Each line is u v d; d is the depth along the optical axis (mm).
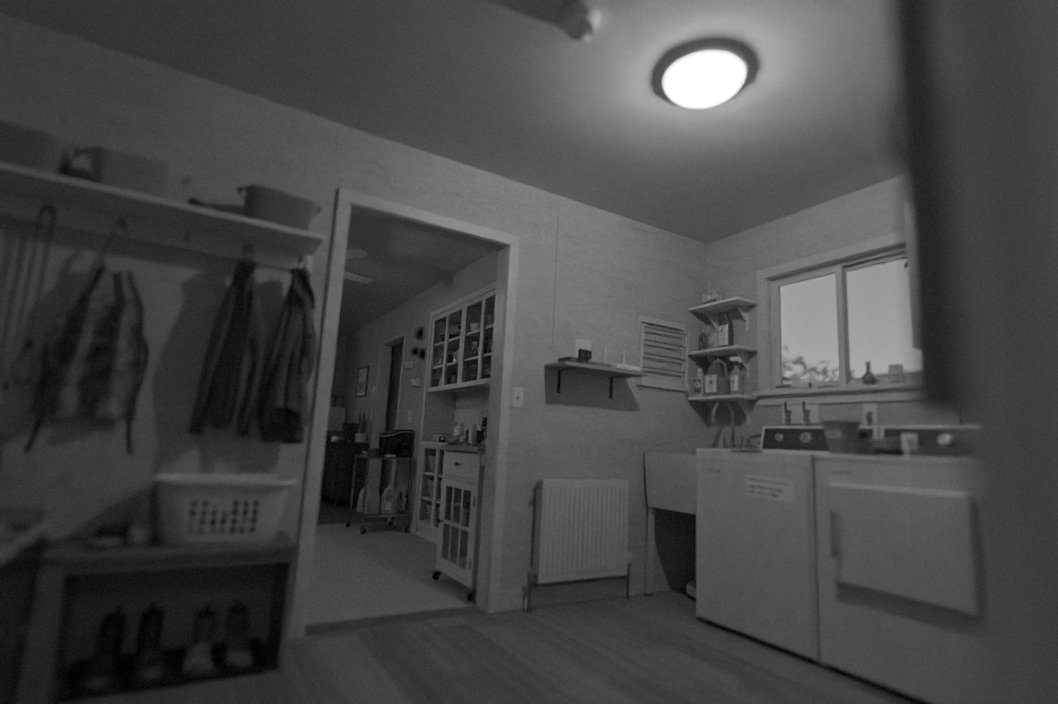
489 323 4559
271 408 2333
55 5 2104
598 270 3588
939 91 701
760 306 3674
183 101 2447
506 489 3070
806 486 2538
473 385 4577
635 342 3688
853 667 2270
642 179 3222
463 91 2496
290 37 2210
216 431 2377
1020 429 432
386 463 7137
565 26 2014
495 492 3015
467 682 2074
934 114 703
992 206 466
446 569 3448
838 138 2712
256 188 2335
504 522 3042
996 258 459
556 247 3431
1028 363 433
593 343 3501
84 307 2146
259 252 2524
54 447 2095
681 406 3847
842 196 3300
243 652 2116
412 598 3127
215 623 2164
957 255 508
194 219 2276
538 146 2924
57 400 2049
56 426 2105
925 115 712
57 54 2230
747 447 3466
